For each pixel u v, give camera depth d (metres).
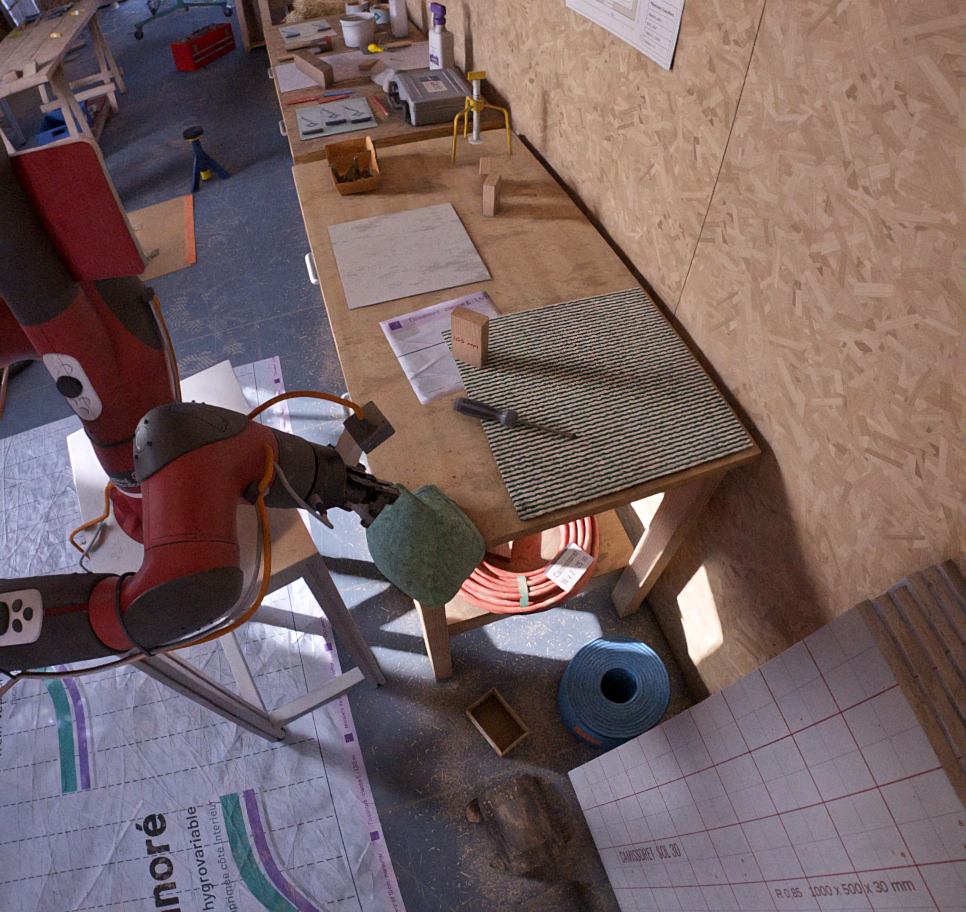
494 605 1.355
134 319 0.660
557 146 1.378
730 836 0.809
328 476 0.630
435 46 1.685
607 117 1.119
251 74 3.891
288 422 1.985
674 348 1.055
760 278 0.852
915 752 0.511
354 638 1.143
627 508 1.592
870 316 0.664
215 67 4.064
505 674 1.511
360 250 1.228
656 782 1.000
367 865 1.242
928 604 0.583
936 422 0.603
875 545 0.749
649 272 1.163
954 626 0.567
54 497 1.819
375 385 1.014
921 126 0.501
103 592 0.457
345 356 1.054
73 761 1.344
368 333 1.087
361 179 1.370
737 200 0.843
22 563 1.676
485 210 1.288
